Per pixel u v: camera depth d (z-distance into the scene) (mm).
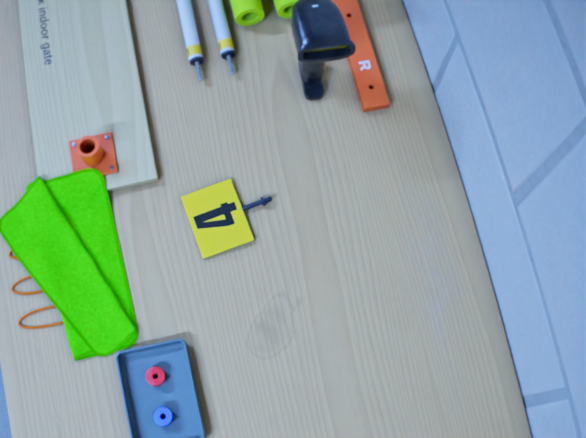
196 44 1005
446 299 947
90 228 964
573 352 748
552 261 756
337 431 912
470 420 914
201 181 981
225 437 911
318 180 981
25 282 953
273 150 991
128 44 1013
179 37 1028
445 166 986
